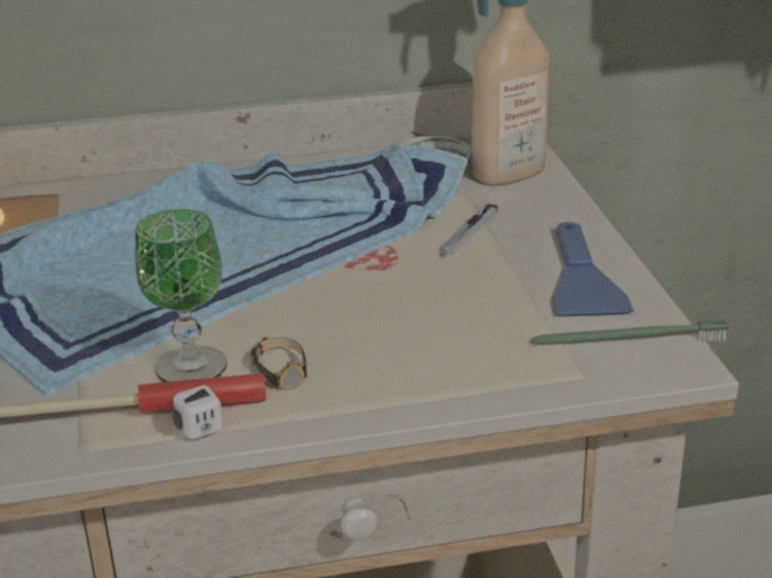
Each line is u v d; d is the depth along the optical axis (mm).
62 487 1013
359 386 1113
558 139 1660
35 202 1461
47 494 1014
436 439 1067
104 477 1017
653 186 1726
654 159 1705
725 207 1768
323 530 1132
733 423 1974
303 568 1151
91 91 1501
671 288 1819
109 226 1374
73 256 1334
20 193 1488
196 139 1527
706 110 1684
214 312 1225
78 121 1498
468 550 1181
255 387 1080
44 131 1483
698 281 1822
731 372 1921
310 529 1128
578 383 1110
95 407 1065
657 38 1616
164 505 1082
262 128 1537
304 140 1556
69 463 1027
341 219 1395
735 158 1731
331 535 1137
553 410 1077
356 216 1396
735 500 1896
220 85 1529
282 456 1043
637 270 1286
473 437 1075
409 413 1076
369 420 1069
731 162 1733
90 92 1501
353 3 1512
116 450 1041
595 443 1147
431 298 1246
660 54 1628
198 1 1473
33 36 1454
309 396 1101
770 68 1672
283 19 1504
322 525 1129
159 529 1094
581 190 1456
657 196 1736
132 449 1042
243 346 1177
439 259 1316
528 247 1336
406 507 1138
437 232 1370
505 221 1392
